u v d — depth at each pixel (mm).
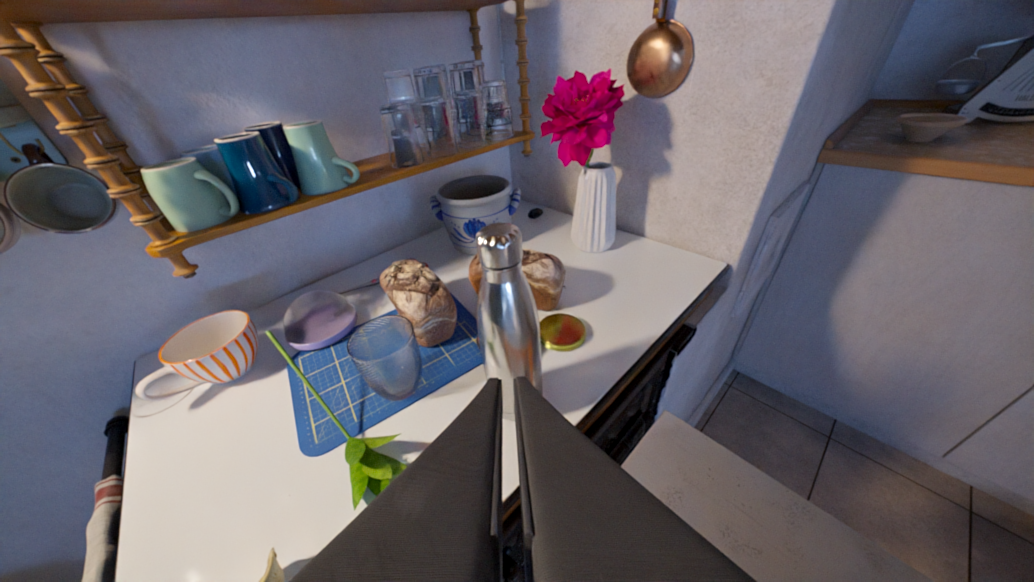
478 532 52
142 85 485
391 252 831
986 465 850
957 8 921
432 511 56
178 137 529
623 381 466
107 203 461
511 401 388
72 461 592
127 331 575
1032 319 696
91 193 452
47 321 510
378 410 453
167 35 483
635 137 697
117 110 479
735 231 633
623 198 780
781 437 1130
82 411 576
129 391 609
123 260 539
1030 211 641
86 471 610
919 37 985
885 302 855
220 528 354
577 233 734
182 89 512
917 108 1028
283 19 558
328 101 644
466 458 71
